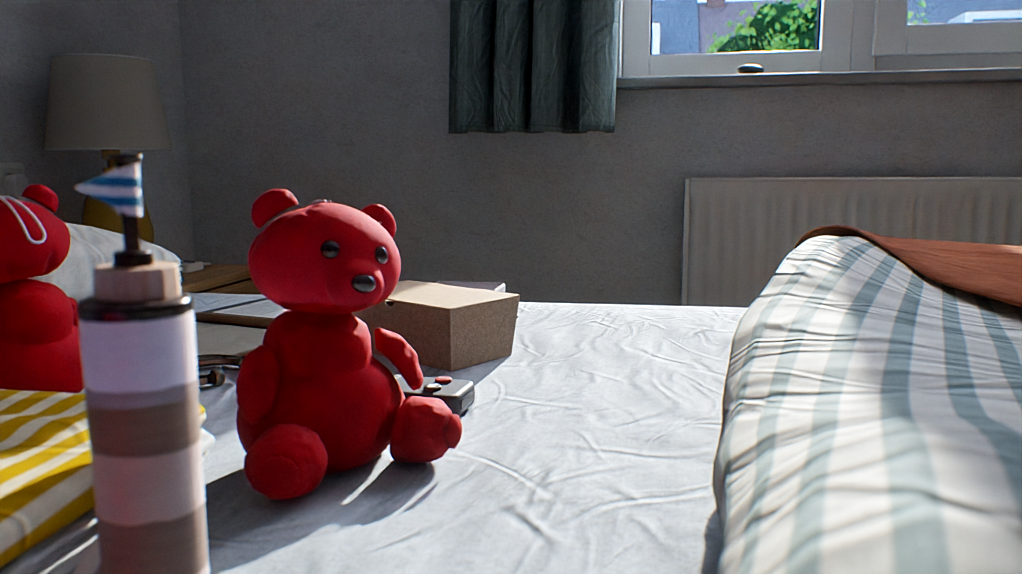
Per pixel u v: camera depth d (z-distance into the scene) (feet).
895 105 5.746
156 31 6.333
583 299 6.359
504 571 1.123
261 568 1.134
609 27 5.440
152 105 5.061
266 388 1.383
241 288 5.141
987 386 1.201
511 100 5.573
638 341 2.608
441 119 6.352
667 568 1.129
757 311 1.733
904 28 5.900
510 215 6.366
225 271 5.114
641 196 6.161
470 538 1.224
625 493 1.392
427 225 6.500
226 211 6.800
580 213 6.264
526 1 5.547
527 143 6.258
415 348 2.306
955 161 5.729
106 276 0.802
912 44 5.907
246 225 6.786
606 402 1.944
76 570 0.885
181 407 0.833
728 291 5.840
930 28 5.870
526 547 1.194
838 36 6.048
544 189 6.287
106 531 0.827
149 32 6.248
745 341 1.622
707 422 1.783
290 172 6.645
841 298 1.791
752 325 1.665
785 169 5.944
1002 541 0.476
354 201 6.582
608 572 1.119
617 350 2.487
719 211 5.779
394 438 1.479
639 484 1.432
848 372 1.337
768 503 0.769
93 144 4.817
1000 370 1.336
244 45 6.556
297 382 1.427
